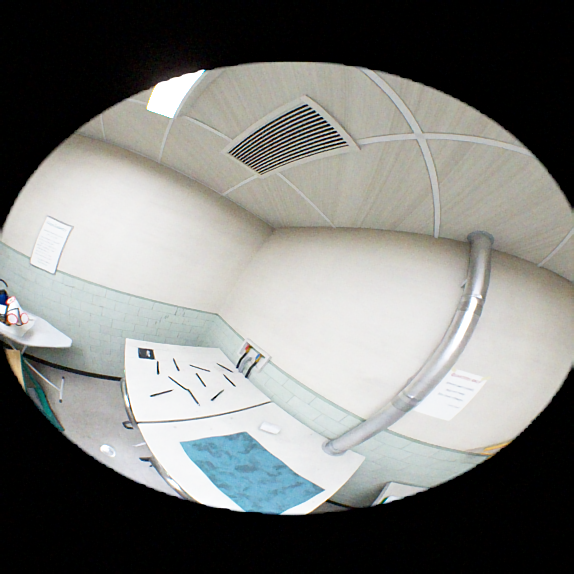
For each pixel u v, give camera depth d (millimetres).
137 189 570
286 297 1023
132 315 887
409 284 625
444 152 142
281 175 600
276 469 161
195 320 1296
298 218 1077
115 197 490
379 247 782
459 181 217
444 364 327
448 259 535
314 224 1089
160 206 759
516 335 211
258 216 1270
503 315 292
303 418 582
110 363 740
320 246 1033
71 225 331
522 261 246
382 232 800
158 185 656
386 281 699
